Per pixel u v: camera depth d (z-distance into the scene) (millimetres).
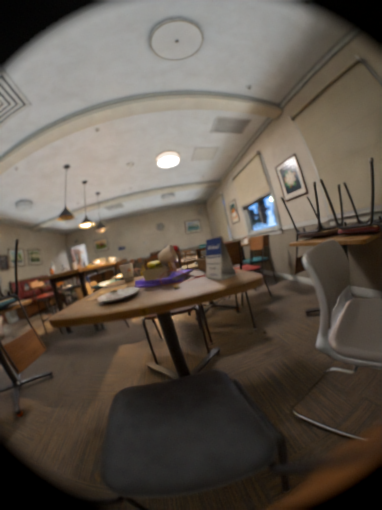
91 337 1608
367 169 837
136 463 116
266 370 824
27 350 502
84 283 1789
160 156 2548
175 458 141
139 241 6276
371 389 312
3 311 482
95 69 568
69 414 440
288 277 2559
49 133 954
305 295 1764
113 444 156
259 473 184
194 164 3278
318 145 1277
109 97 1000
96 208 3954
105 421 478
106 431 198
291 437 314
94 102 974
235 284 457
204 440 188
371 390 307
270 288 2392
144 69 788
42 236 3933
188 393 348
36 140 910
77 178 2343
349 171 1044
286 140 1753
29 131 777
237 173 3326
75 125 1081
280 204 2380
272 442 156
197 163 3255
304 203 1872
